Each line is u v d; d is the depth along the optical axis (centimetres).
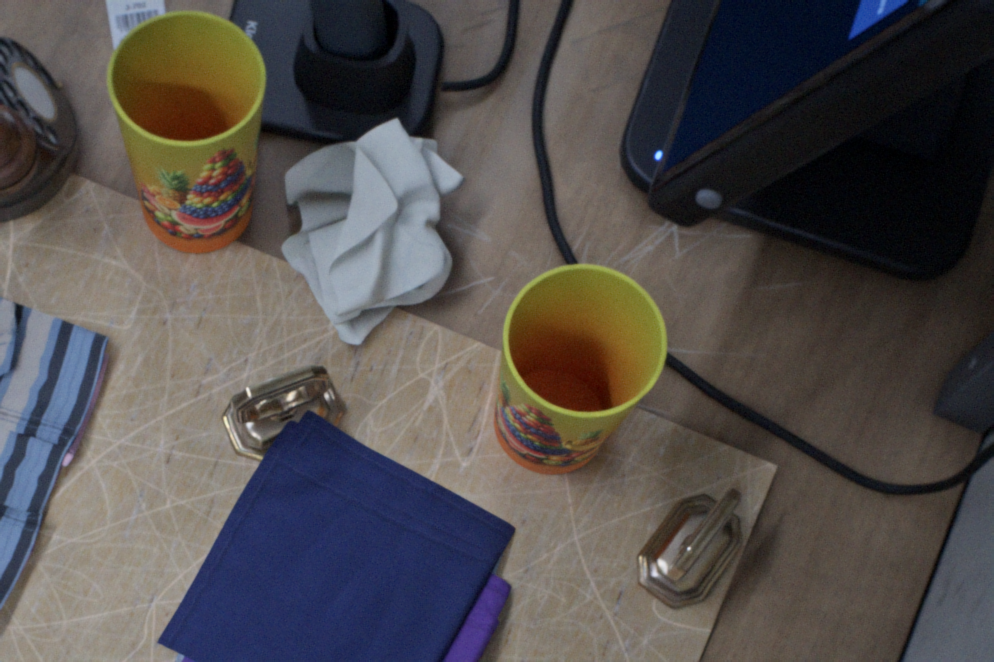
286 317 91.4
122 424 89.9
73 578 87.9
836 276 92.6
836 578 88.7
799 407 90.9
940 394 90.6
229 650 85.3
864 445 90.4
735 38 77.2
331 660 85.3
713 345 91.6
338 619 85.8
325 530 87.0
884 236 91.1
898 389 91.2
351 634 85.6
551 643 87.4
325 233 89.6
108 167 93.7
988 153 92.3
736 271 92.6
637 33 95.9
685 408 90.8
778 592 88.5
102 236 92.3
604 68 95.4
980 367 84.3
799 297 92.3
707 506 88.6
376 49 89.5
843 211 91.4
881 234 91.1
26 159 83.5
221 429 89.9
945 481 85.4
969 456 90.3
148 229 92.5
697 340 91.7
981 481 88.5
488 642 85.9
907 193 91.6
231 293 91.7
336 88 91.4
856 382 91.2
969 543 85.7
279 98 93.0
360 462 89.3
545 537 88.7
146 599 87.7
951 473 90.1
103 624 87.4
